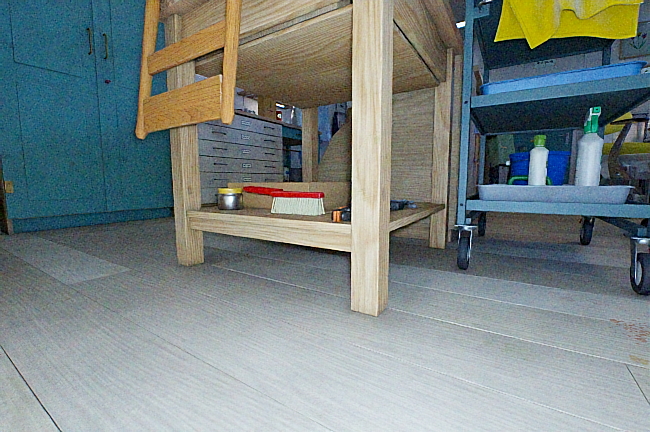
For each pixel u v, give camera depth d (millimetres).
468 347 468
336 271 871
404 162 1338
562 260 972
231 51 599
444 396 361
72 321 557
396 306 625
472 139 1512
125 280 794
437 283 764
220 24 621
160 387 378
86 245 1237
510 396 359
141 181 2009
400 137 1337
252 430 312
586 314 577
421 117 1278
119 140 1880
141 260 999
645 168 2118
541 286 735
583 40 1057
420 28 777
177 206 922
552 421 319
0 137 1431
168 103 722
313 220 660
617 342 474
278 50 798
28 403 346
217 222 843
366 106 545
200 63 888
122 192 1917
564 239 1320
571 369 408
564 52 1160
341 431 311
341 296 682
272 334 512
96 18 1729
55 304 635
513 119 1038
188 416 331
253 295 689
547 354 445
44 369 411
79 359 436
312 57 845
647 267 637
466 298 664
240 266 926
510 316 573
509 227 1672
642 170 2146
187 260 921
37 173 1554
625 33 626
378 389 374
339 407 345
